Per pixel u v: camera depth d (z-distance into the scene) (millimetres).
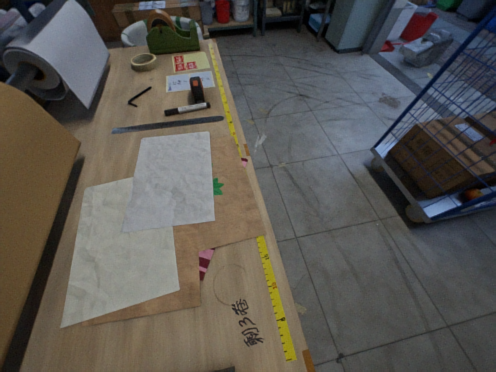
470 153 940
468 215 1227
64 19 496
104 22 2449
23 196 295
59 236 366
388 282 1025
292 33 2761
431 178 1046
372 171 1421
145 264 334
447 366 845
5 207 268
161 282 319
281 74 2164
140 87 637
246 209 392
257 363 266
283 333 283
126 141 502
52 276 328
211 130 522
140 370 263
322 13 2614
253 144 1581
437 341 891
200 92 556
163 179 428
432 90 1969
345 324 929
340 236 1161
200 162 456
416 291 1001
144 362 268
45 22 450
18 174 294
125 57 752
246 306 302
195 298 307
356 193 1322
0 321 238
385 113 1779
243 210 390
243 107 1847
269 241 357
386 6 1973
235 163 455
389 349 877
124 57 752
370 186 1351
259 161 1483
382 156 1258
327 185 1359
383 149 1292
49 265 338
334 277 1040
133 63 677
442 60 2308
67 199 410
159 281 320
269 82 2078
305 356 269
